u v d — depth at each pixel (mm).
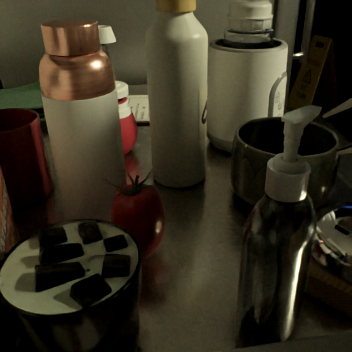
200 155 480
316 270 319
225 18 884
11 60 856
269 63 502
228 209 447
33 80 883
